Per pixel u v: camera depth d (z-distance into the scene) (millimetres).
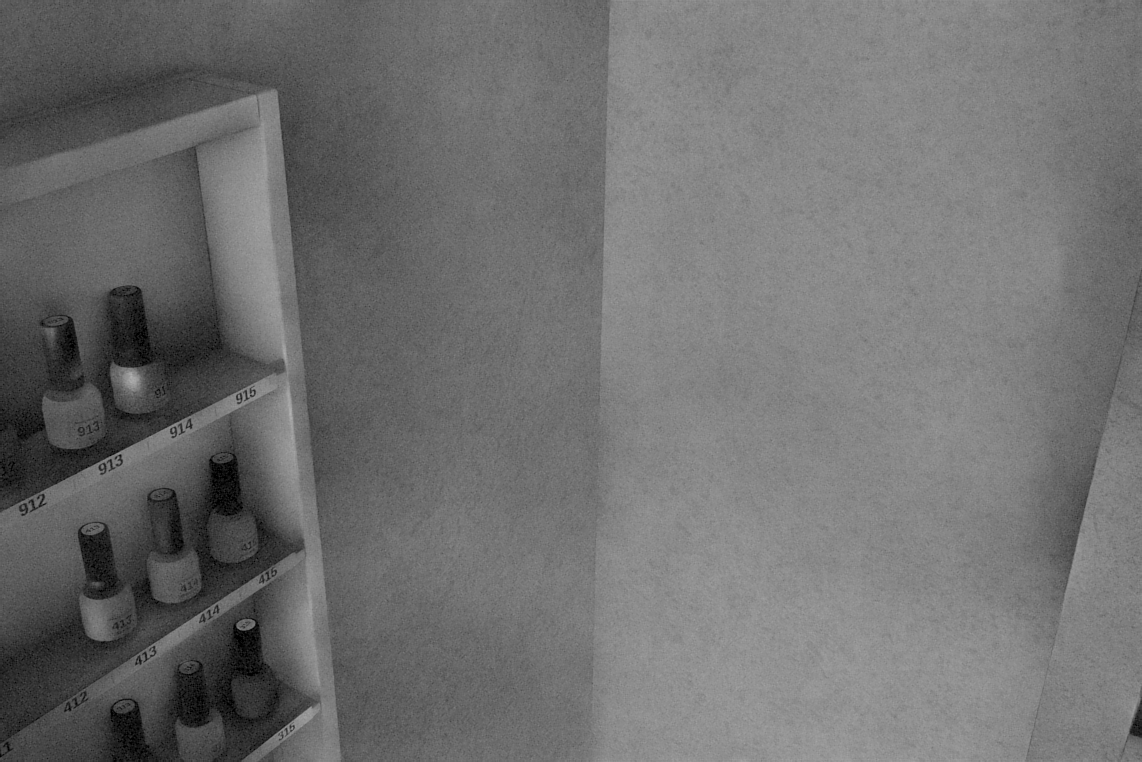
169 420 767
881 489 1174
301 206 898
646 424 1302
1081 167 965
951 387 1095
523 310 1163
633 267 1236
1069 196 978
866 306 1111
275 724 931
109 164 671
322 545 1021
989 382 1074
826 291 1128
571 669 1445
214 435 872
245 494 903
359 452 1027
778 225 1129
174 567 813
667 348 1250
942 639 1200
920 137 1026
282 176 774
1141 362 792
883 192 1062
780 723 1357
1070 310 1012
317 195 908
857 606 1241
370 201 955
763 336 1182
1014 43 958
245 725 930
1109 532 847
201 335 838
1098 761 919
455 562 1187
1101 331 1004
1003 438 1086
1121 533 843
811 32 1044
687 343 1234
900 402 1129
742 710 1381
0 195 625
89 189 737
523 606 1315
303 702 951
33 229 715
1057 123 963
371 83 921
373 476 1050
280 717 937
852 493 1194
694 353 1234
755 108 1098
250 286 811
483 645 1271
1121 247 971
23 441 744
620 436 1328
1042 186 987
